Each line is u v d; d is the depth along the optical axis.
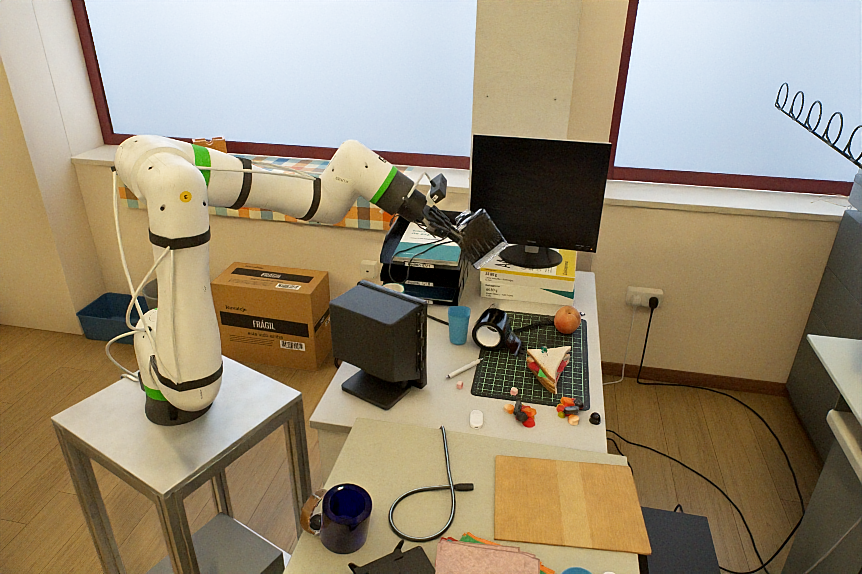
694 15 2.505
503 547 1.085
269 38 2.902
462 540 1.102
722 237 2.618
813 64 2.497
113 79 3.160
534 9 1.904
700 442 2.600
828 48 2.461
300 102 3.011
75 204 3.162
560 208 1.930
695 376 2.926
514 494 1.216
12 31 2.699
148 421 1.454
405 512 1.179
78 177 3.154
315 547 1.107
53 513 2.237
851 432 1.273
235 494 2.324
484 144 1.897
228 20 2.903
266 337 2.997
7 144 2.852
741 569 2.054
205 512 2.247
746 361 2.851
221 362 1.289
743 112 2.628
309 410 2.763
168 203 1.086
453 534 1.135
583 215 1.922
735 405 2.821
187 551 1.364
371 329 1.432
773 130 2.636
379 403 1.526
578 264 2.807
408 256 1.969
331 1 2.770
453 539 1.113
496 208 1.980
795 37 2.468
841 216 2.469
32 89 2.832
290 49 2.905
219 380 1.285
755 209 2.525
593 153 1.831
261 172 1.325
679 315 2.817
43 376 2.971
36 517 2.220
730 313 2.763
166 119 3.200
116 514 2.236
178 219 1.101
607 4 2.317
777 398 2.869
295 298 2.858
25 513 2.236
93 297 3.359
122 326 3.167
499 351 1.756
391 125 2.969
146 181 1.098
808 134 2.615
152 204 1.096
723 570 2.050
